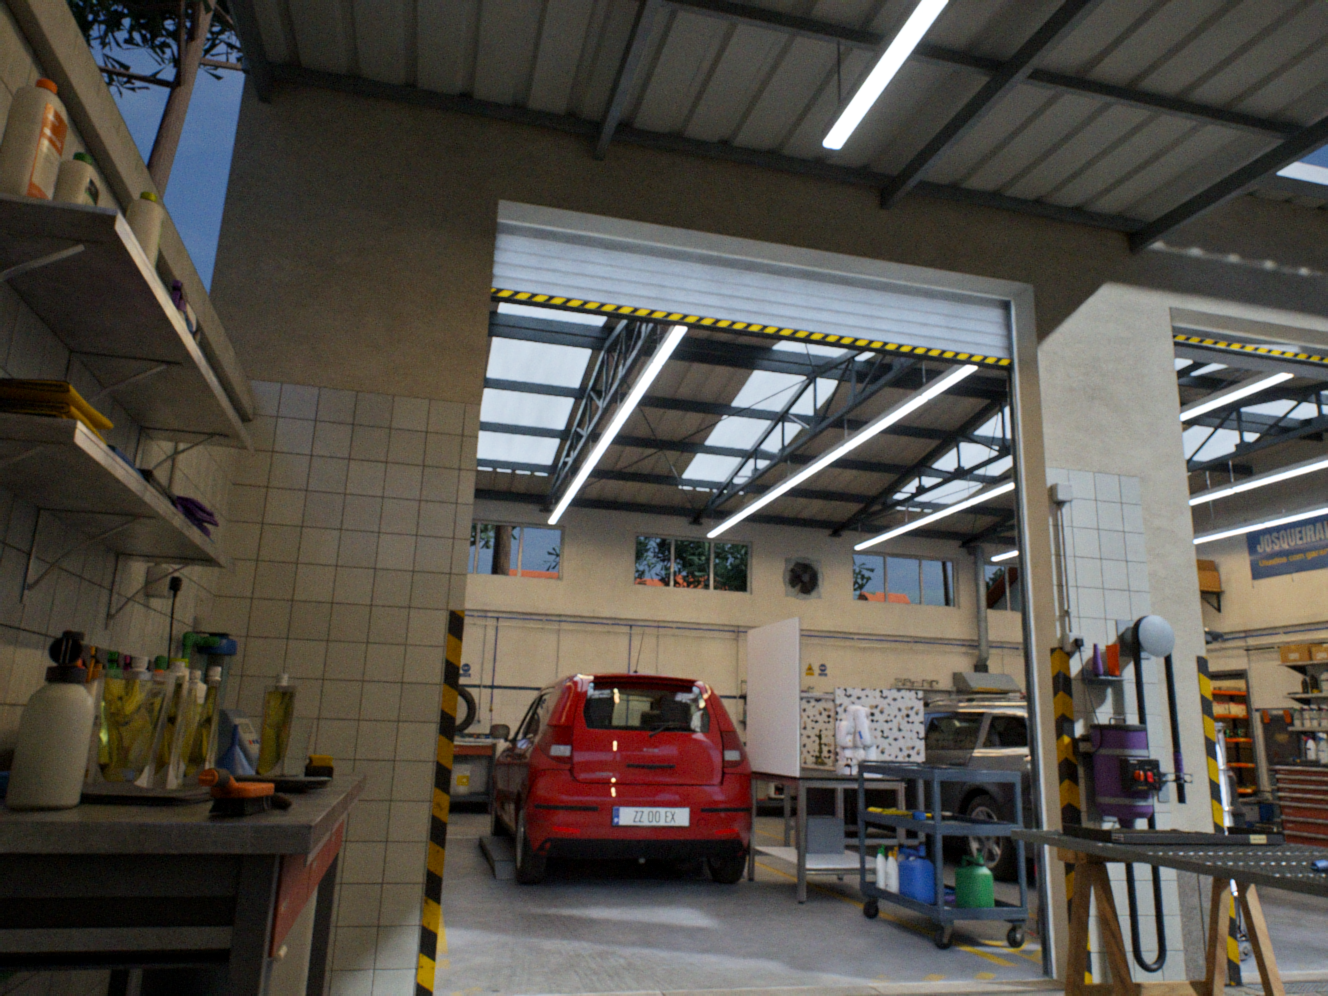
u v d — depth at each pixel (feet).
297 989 9.329
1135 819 14.693
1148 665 15.389
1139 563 15.801
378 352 13.473
